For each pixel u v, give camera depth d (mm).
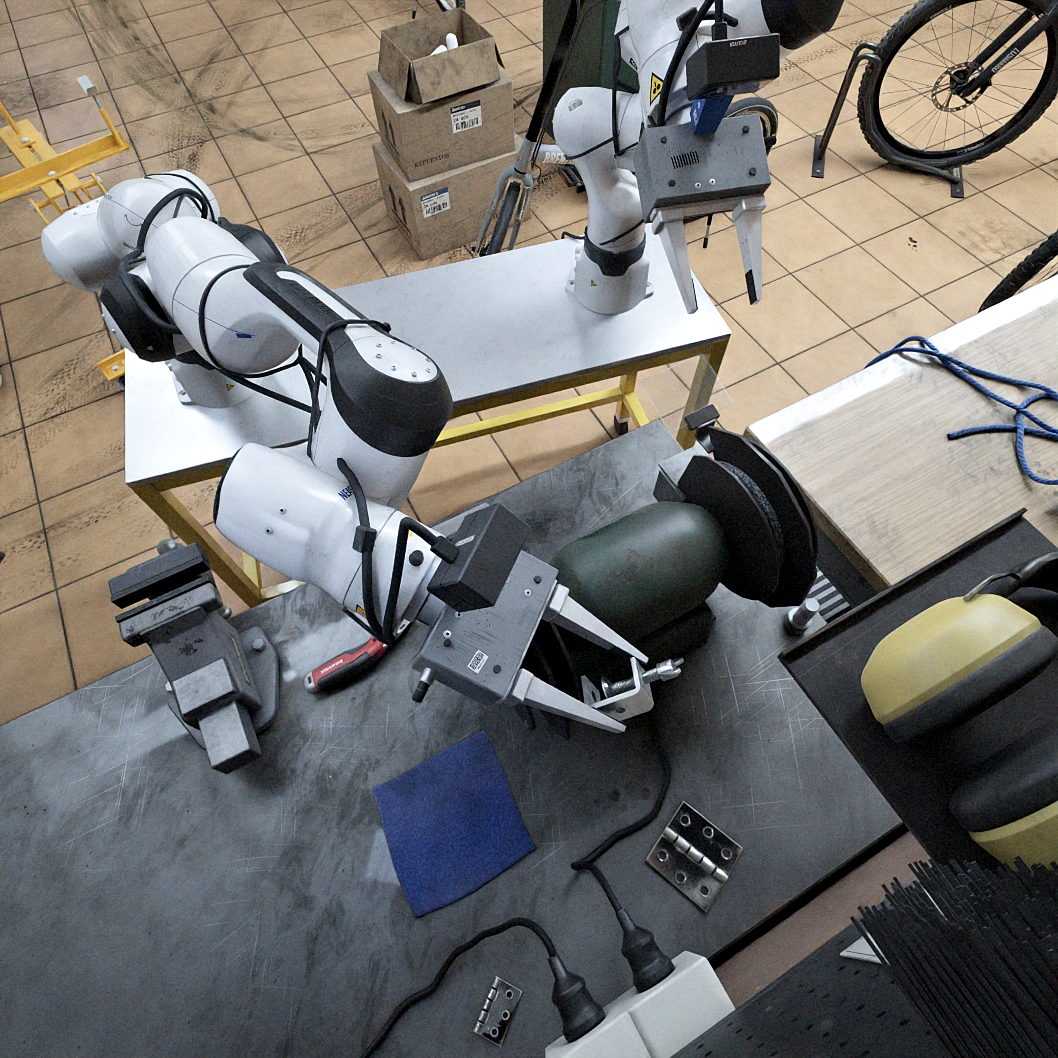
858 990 381
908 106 3091
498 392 1269
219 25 3594
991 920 156
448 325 1354
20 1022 677
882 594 397
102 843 760
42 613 1878
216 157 2977
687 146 646
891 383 1084
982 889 191
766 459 674
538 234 2673
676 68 605
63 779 795
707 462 725
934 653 308
